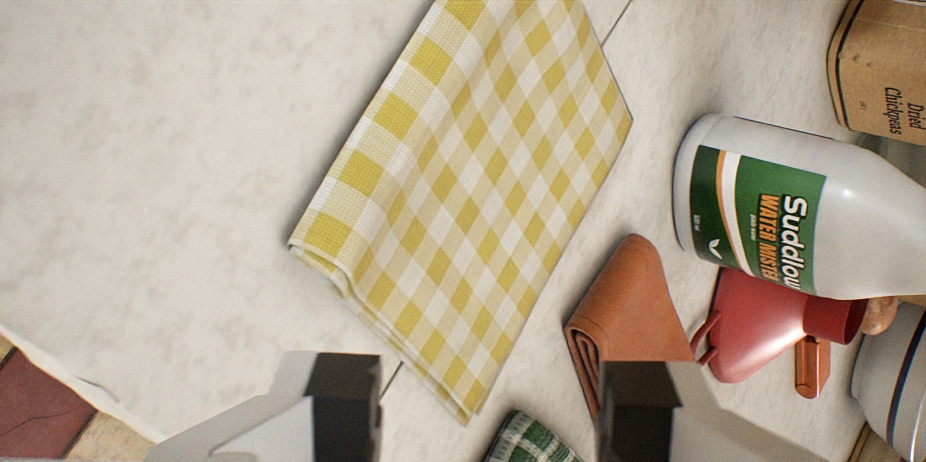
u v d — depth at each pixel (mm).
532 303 424
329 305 330
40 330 247
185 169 269
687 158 504
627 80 451
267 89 284
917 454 975
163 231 268
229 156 280
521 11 356
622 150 465
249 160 286
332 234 303
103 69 241
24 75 226
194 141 269
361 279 324
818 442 929
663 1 458
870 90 654
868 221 461
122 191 255
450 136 347
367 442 144
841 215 464
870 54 637
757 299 609
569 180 421
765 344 628
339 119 311
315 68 297
